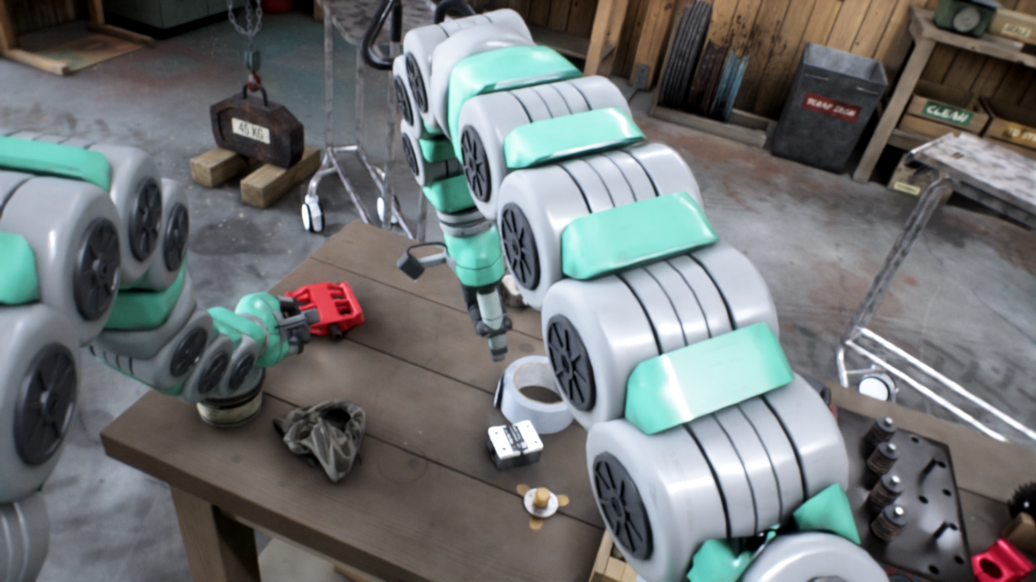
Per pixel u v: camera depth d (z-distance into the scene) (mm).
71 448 1720
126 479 1678
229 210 2672
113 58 3621
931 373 2115
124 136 2992
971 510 967
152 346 540
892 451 853
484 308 743
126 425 850
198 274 2338
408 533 797
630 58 4627
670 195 372
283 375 960
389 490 839
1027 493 910
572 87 430
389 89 1829
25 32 3711
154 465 830
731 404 331
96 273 341
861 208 3649
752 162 3897
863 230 3443
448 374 1015
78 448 1724
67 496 1615
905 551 777
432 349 1052
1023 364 2725
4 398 270
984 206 3961
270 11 4577
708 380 325
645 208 364
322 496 817
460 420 948
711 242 367
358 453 856
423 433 919
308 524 785
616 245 349
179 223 489
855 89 3678
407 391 975
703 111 4125
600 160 386
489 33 482
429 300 1149
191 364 605
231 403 845
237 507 816
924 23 3539
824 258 3146
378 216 2812
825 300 2861
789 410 334
